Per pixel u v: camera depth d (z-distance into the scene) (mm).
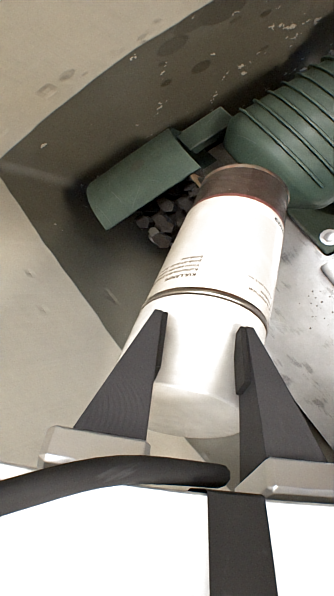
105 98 427
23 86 358
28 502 72
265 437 116
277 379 141
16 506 70
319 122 324
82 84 390
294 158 335
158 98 465
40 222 441
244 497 89
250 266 196
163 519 81
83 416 110
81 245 472
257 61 468
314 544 81
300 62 504
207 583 70
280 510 88
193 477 94
